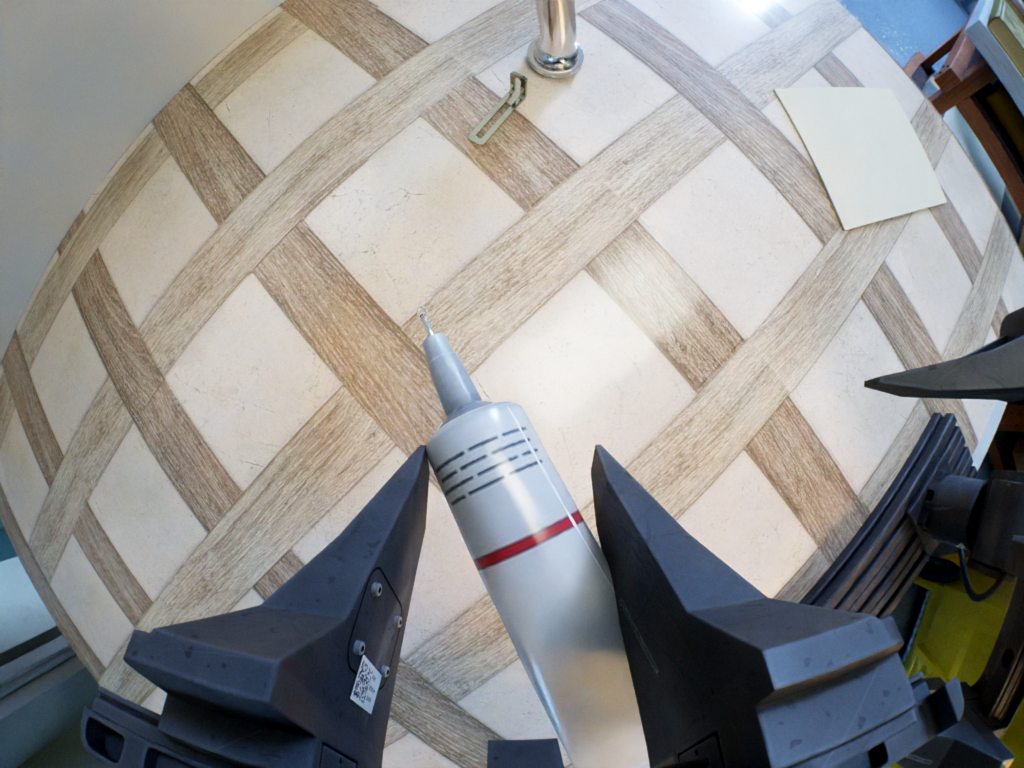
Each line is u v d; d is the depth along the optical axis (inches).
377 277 12.47
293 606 2.56
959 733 1.97
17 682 13.59
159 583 11.97
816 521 12.48
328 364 12.37
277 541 12.16
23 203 9.12
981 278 13.00
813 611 2.18
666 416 12.49
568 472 12.39
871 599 11.26
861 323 12.73
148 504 12.07
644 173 12.73
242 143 12.55
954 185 13.13
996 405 12.94
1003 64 12.41
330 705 2.21
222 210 12.46
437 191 12.59
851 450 12.58
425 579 12.21
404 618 3.78
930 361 12.77
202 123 12.55
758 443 12.52
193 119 12.55
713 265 12.67
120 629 11.81
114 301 12.27
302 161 12.56
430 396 12.39
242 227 12.45
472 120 12.69
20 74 5.42
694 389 12.53
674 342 12.57
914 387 3.06
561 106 12.76
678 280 12.63
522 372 12.46
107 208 12.38
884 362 12.71
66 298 12.22
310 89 12.65
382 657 3.18
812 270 12.75
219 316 12.35
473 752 12.01
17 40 4.32
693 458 12.47
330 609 2.59
